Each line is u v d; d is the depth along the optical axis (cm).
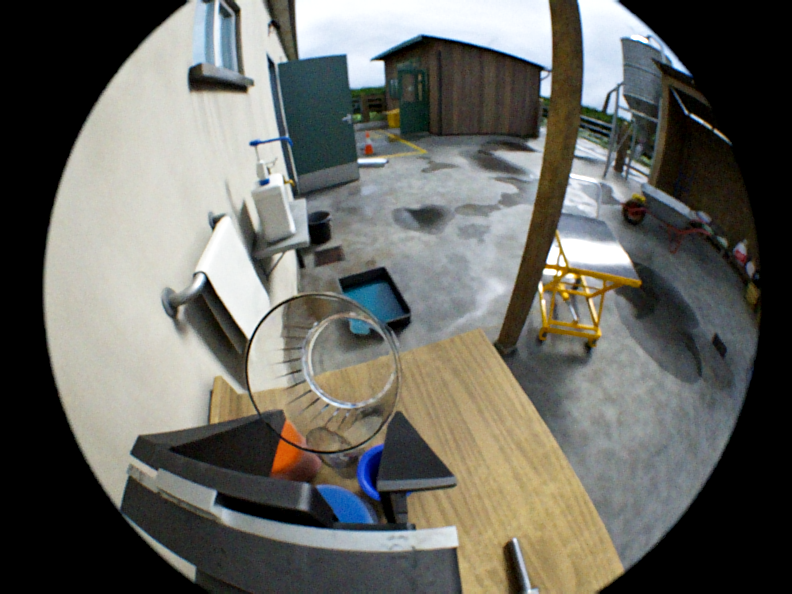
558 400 130.6
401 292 189.1
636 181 477.0
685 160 304.0
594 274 116.1
